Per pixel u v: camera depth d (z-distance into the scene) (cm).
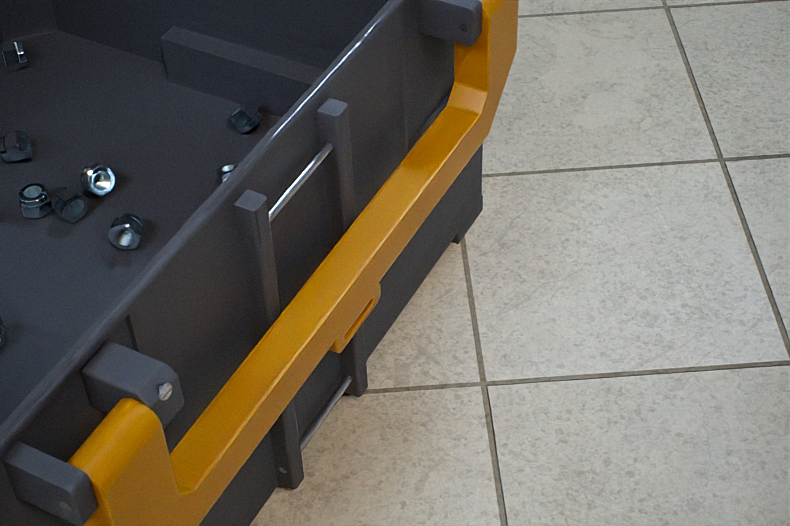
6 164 91.6
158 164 91.0
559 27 102.7
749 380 77.8
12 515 50.8
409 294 81.4
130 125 94.0
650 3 104.5
